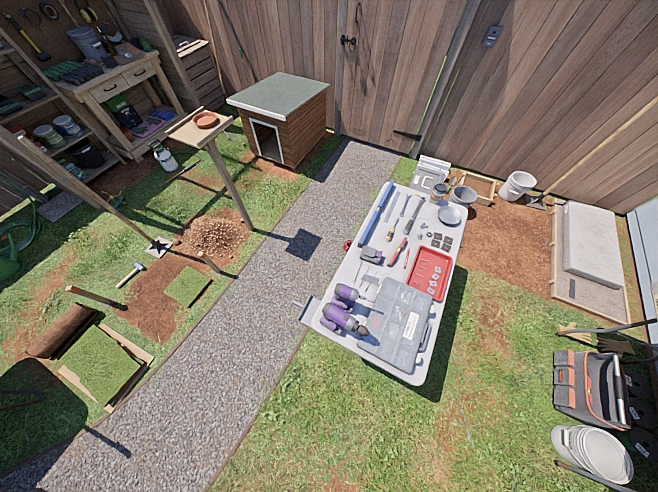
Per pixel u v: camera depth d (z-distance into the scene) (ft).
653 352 5.503
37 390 5.445
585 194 7.796
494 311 6.253
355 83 8.215
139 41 8.210
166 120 10.030
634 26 4.940
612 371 4.941
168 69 9.327
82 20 7.714
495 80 6.645
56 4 7.127
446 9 5.809
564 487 4.387
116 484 4.599
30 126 7.690
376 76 7.725
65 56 7.700
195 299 6.485
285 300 6.483
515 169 8.234
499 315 6.196
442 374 5.498
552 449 4.720
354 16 6.776
